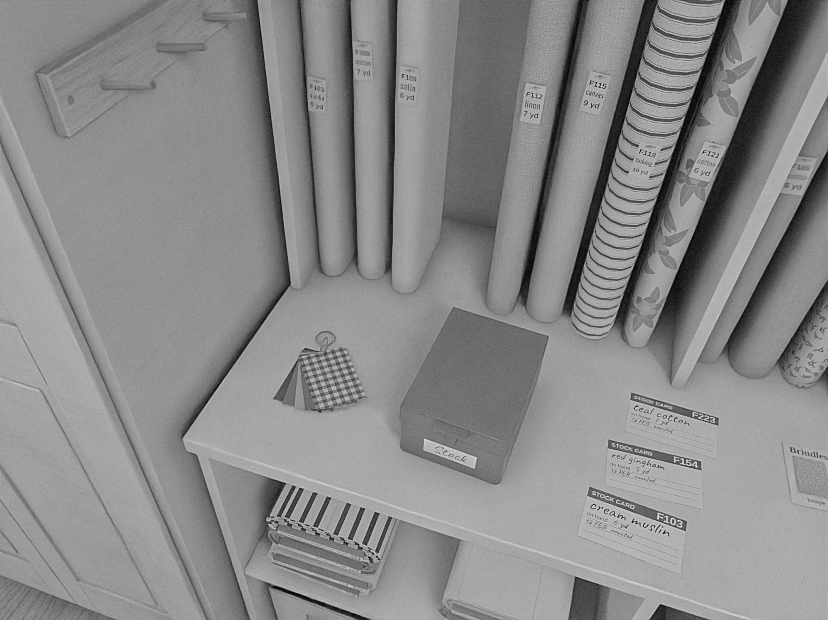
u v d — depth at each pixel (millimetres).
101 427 863
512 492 894
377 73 924
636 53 1012
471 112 1160
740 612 792
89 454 930
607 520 870
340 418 968
